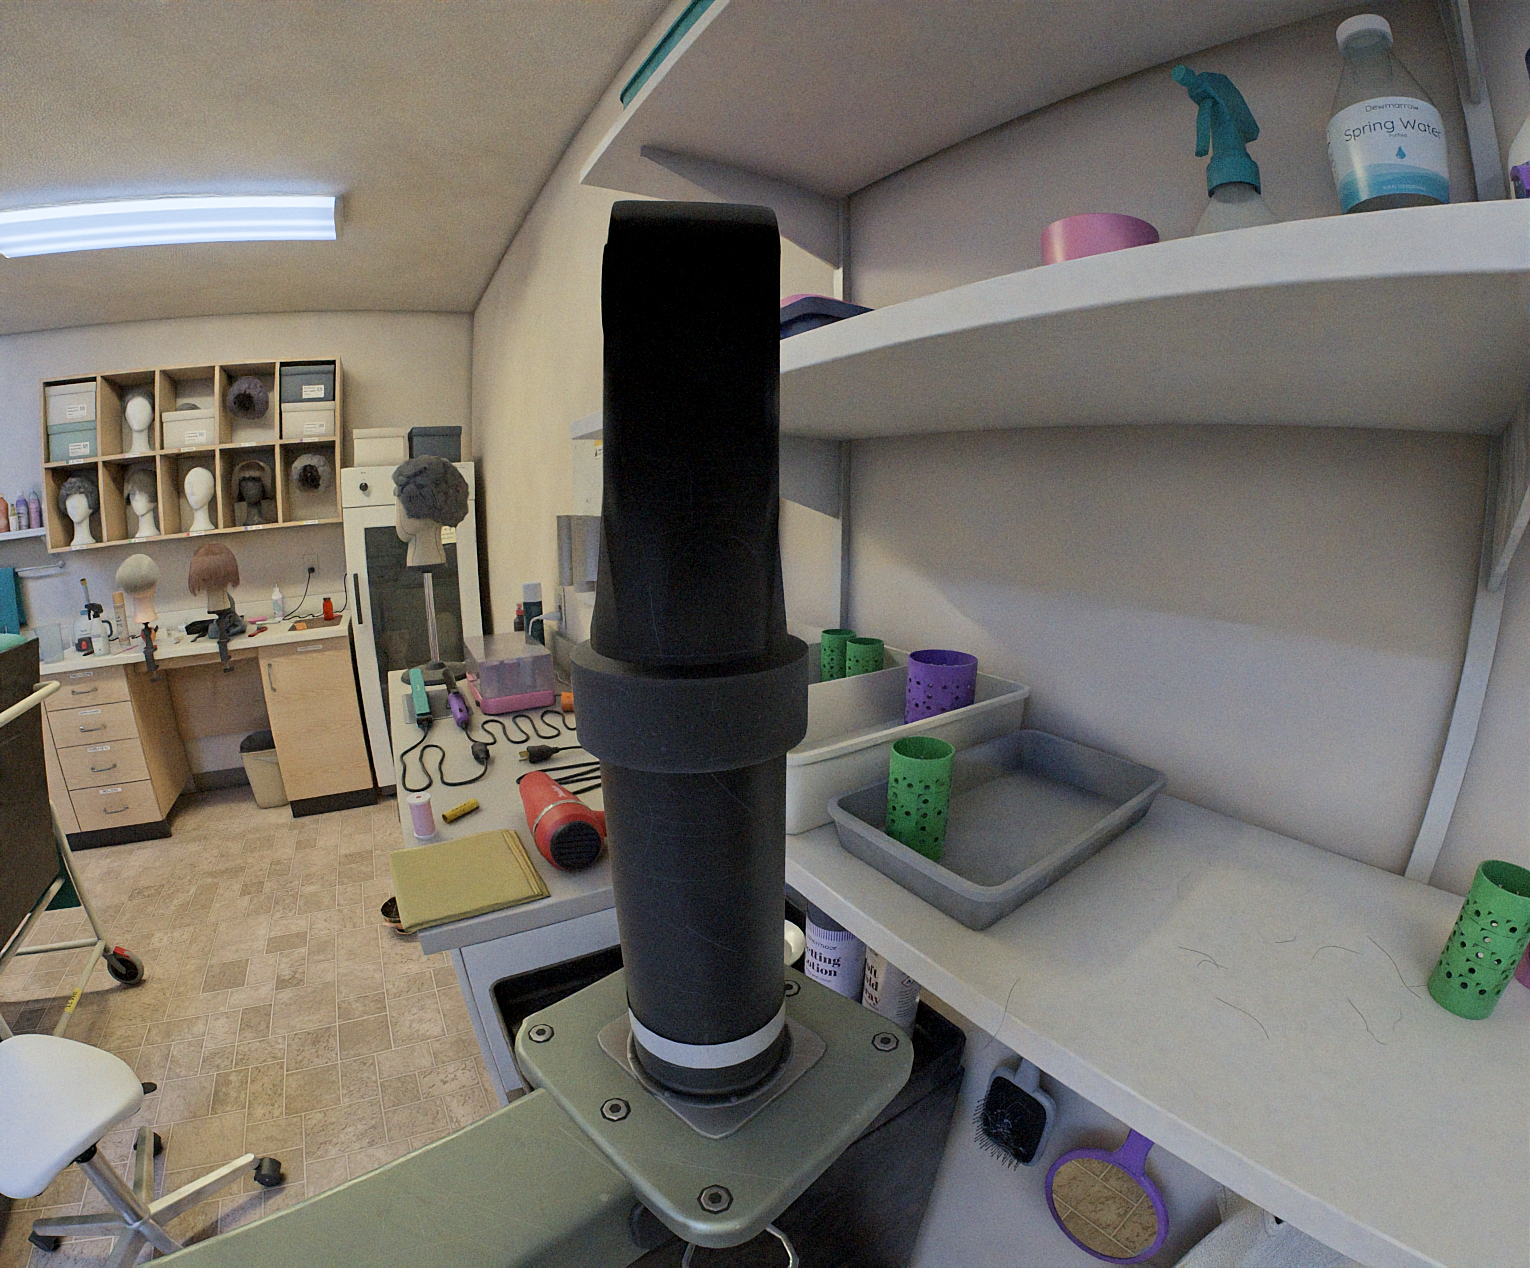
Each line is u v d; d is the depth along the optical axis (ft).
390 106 3.577
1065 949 0.851
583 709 0.267
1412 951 0.671
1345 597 0.986
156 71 2.265
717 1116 0.295
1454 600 0.800
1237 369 0.682
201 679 7.910
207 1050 3.613
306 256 5.991
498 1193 0.237
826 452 2.172
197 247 4.917
